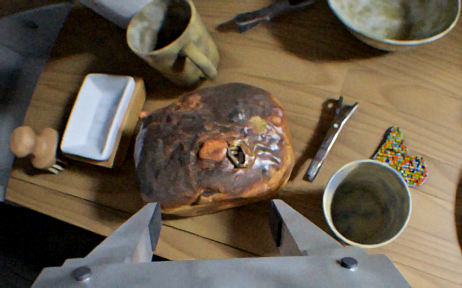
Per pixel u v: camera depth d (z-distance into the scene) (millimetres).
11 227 1577
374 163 250
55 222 1499
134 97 350
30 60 724
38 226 1527
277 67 350
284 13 335
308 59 342
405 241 343
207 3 356
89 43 396
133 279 99
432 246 338
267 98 281
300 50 342
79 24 397
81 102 357
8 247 1595
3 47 645
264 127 280
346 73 335
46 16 488
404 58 319
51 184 428
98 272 101
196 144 281
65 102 412
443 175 327
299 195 361
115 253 132
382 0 305
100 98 374
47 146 376
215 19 357
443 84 314
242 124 276
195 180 287
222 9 353
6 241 1595
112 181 405
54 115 418
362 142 341
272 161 290
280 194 365
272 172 294
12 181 446
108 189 408
